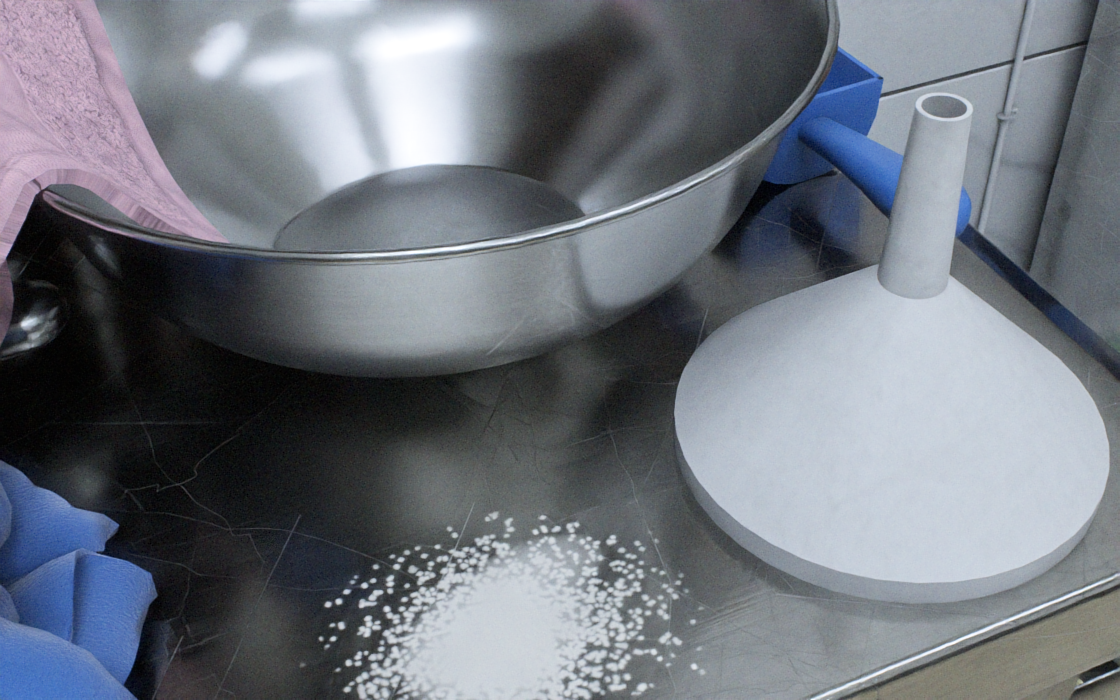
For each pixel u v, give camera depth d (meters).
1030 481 0.336
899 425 0.332
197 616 0.336
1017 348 0.351
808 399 0.343
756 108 0.419
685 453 0.364
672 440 0.380
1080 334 0.638
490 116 0.492
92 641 0.308
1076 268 1.112
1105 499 0.358
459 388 0.399
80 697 0.269
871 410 0.334
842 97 0.463
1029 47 1.037
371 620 0.334
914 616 0.330
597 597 0.338
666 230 0.325
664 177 0.446
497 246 0.294
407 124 0.493
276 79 0.482
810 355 0.347
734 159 0.317
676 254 0.342
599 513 0.359
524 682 0.318
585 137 0.477
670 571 0.343
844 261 0.442
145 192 0.373
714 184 0.323
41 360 0.414
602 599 0.337
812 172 0.478
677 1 0.461
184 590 0.343
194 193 0.445
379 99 0.493
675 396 0.394
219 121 0.466
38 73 0.370
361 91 0.492
